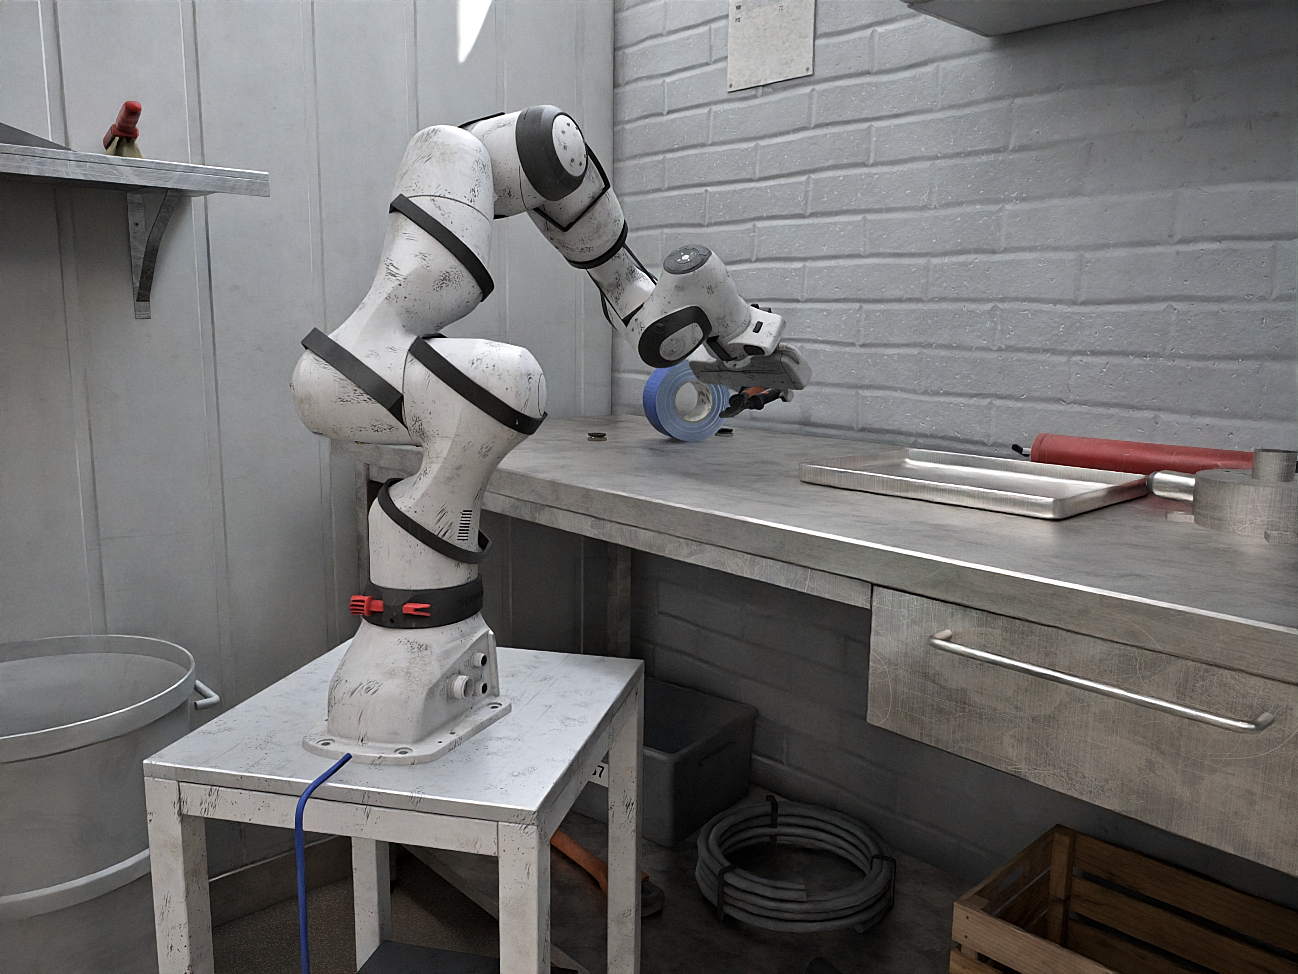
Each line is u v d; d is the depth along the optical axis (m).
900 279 1.742
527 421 0.997
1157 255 1.431
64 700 1.551
